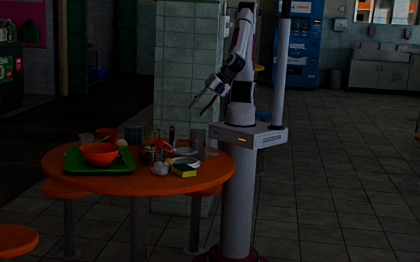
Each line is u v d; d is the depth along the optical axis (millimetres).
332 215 3952
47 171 2244
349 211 4052
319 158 5516
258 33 10576
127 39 11221
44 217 3636
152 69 11456
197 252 3218
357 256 3294
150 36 11283
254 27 2568
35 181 4353
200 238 3433
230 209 2798
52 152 2522
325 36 10816
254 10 2517
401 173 5131
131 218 2551
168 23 3459
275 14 10836
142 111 7500
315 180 4771
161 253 3195
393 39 10660
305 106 8622
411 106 9188
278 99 2618
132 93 9003
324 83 11055
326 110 8357
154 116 3629
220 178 2273
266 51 11046
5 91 6945
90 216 3695
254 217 3834
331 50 10870
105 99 8296
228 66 2364
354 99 9638
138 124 6659
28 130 6052
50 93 8361
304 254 3283
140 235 2559
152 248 3255
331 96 9853
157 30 3480
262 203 4124
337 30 10656
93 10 11303
